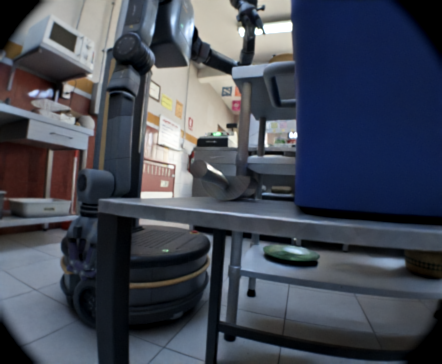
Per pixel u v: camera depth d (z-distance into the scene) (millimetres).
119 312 220
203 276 873
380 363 541
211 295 540
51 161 1858
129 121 667
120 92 645
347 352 438
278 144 2347
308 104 197
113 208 214
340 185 179
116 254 216
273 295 1019
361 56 172
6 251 1202
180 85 4017
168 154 3778
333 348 448
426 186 157
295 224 159
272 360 589
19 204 1326
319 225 154
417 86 158
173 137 3878
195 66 4517
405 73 161
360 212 175
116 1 2409
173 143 3890
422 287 538
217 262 538
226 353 613
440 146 152
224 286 1091
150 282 667
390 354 405
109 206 216
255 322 787
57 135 1439
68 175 2099
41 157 1827
